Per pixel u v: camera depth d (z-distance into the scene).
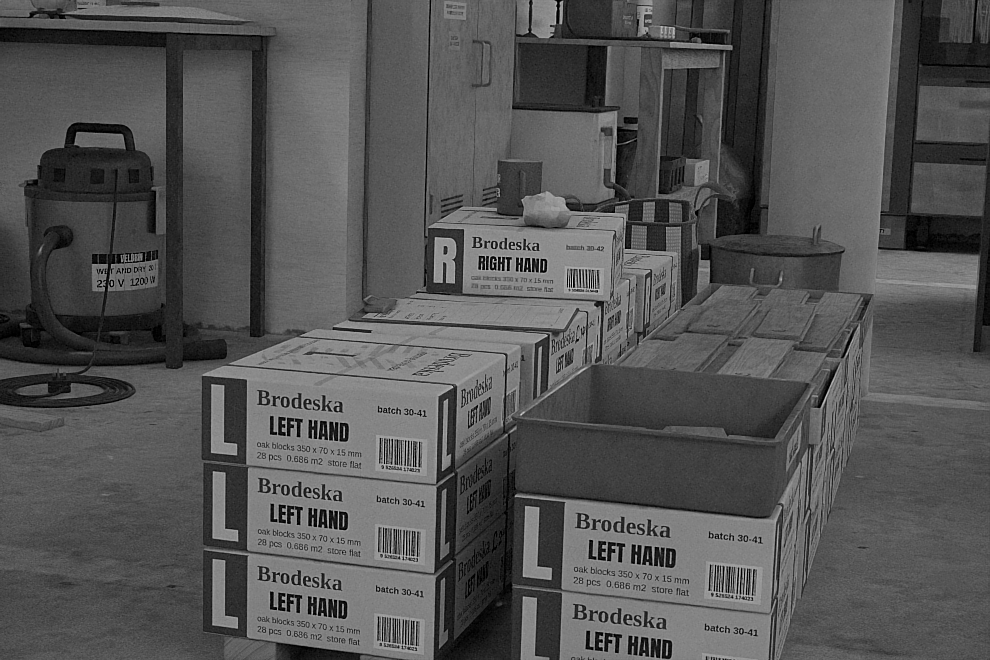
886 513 2.963
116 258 4.136
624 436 1.952
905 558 2.701
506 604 2.417
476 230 2.787
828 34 3.793
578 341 2.626
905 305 5.454
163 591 2.426
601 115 5.248
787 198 3.896
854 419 3.255
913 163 6.869
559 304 2.734
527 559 1.998
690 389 2.297
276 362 2.170
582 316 2.639
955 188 6.839
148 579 2.477
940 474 3.254
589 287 2.778
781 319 2.851
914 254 6.874
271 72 4.436
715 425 2.295
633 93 7.715
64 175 4.113
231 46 4.198
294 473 2.071
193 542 2.664
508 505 2.334
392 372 2.129
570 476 1.977
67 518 2.773
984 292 4.591
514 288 2.794
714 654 1.959
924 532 2.852
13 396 3.660
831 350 2.744
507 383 2.299
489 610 2.383
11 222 4.705
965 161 6.814
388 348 2.294
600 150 5.272
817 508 2.522
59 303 4.145
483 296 2.814
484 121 4.938
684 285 3.726
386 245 4.549
